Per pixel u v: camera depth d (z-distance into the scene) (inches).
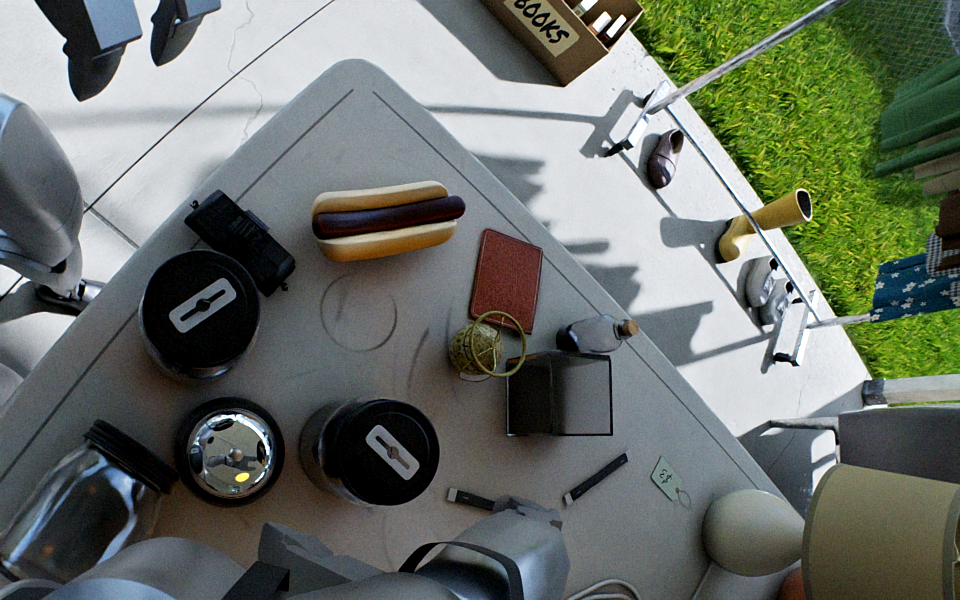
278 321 18.21
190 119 43.53
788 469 83.22
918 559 17.40
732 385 76.81
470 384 21.67
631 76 72.65
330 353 19.03
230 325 13.20
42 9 9.62
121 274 15.81
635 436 25.86
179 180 42.89
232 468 15.53
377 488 14.76
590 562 23.93
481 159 58.29
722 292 77.58
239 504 16.47
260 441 16.10
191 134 43.53
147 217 41.46
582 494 23.72
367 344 19.73
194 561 4.97
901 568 17.80
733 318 78.40
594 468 24.43
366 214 18.39
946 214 54.01
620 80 71.32
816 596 20.60
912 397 92.30
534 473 22.81
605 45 64.25
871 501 19.67
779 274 86.76
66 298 37.38
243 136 45.83
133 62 41.21
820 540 20.45
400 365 20.29
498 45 61.10
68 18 8.28
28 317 36.55
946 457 58.00
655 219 71.50
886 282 67.84
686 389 28.01
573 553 23.49
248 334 13.40
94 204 39.37
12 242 24.50
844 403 95.52
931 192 47.17
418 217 19.35
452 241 21.81
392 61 53.87
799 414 86.19
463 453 21.26
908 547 17.76
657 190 72.40
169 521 15.95
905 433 62.30
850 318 75.83
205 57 44.35
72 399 14.83
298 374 18.42
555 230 62.48
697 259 75.27
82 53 8.57
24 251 24.81
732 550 25.63
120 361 15.62
